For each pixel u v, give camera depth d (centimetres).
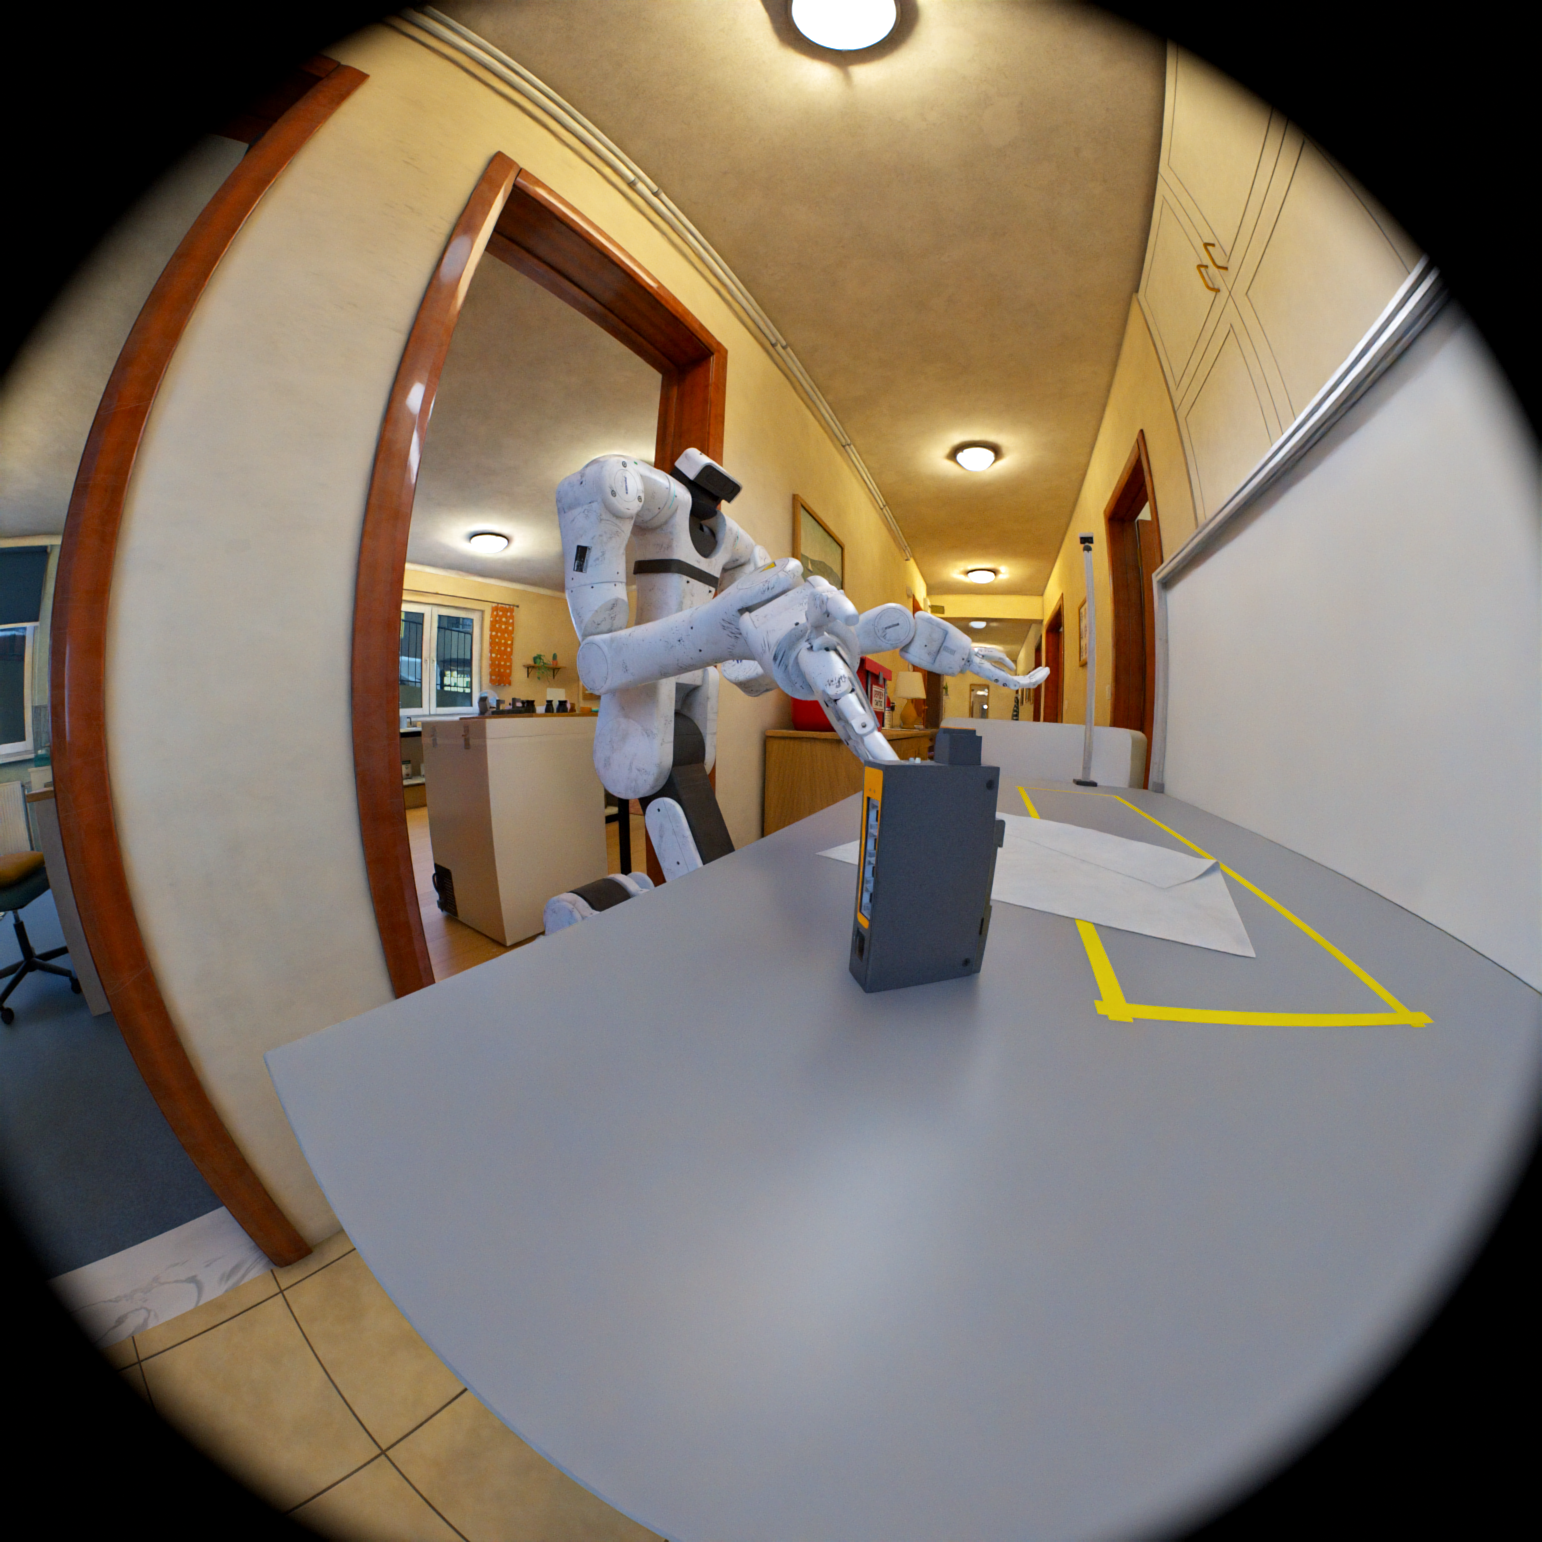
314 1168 8.1
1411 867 18.5
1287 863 36.7
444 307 44.6
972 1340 5.7
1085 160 36.4
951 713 1150.7
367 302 34.1
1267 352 36.1
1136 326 89.8
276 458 34.0
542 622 572.5
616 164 52.7
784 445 165.2
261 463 32.4
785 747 166.2
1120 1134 11.0
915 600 454.2
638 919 30.6
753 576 49.2
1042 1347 5.0
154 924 27.9
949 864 21.8
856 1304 7.3
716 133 51.1
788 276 113.9
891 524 323.7
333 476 42.4
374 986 57.4
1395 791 21.7
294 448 35.7
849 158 58.6
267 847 43.1
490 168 34.0
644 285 81.6
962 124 38.6
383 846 58.5
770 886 37.7
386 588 53.8
